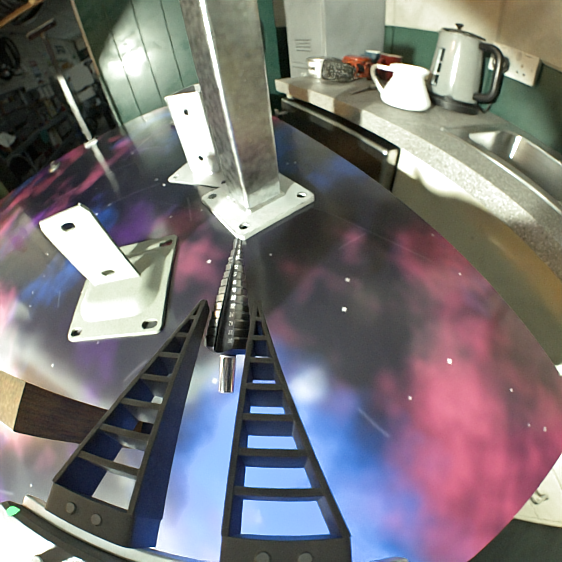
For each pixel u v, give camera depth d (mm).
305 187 368
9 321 276
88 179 531
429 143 345
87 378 218
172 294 274
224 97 205
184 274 289
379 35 668
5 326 270
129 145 628
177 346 126
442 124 404
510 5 231
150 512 60
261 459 77
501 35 320
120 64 806
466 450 149
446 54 382
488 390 174
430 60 587
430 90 486
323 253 287
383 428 174
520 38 279
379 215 318
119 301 257
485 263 372
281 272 277
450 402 176
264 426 90
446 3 382
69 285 303
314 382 204
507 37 309
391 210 322
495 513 108
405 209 322
